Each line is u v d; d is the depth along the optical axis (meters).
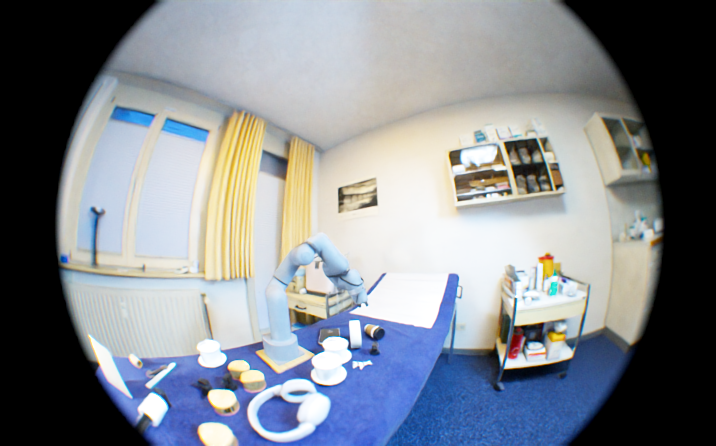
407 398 0.327
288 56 0.886
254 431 0.158
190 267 1.044
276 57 0.866
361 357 0.560
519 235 1.078
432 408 0.643
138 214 0.656
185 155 1.027
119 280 0.401
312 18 0.588
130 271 0.502
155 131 0.700
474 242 1.302
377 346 0.585
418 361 0.495
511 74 0.817
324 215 2.304
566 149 0.767
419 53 0.902
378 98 1.468
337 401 0.318
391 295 1.164
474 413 0.486
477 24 0.486
